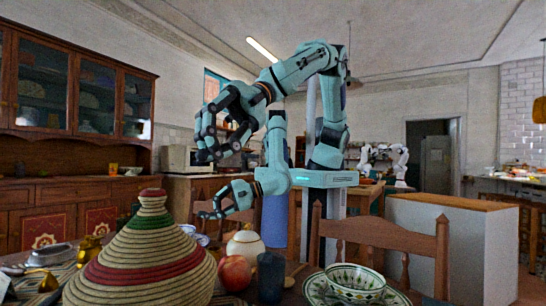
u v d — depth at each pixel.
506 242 1.784
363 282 0.572
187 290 0.386
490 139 4.184
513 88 4.023
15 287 0.559
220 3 2.808
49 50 2.009
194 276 0.413
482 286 1.610
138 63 2.844
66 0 2.231
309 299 0.515
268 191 0.811
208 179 3.081
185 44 3.435
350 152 5.371
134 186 2.385
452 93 4.446
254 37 3.549
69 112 2.022
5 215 1.612
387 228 0.737
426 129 7.510
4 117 1.695
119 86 2.369
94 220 2.084
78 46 2.038
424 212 1.953
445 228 0.659
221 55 4.111
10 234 1.635
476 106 4.292
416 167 7.625
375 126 5.115
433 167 5.570
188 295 0.383
